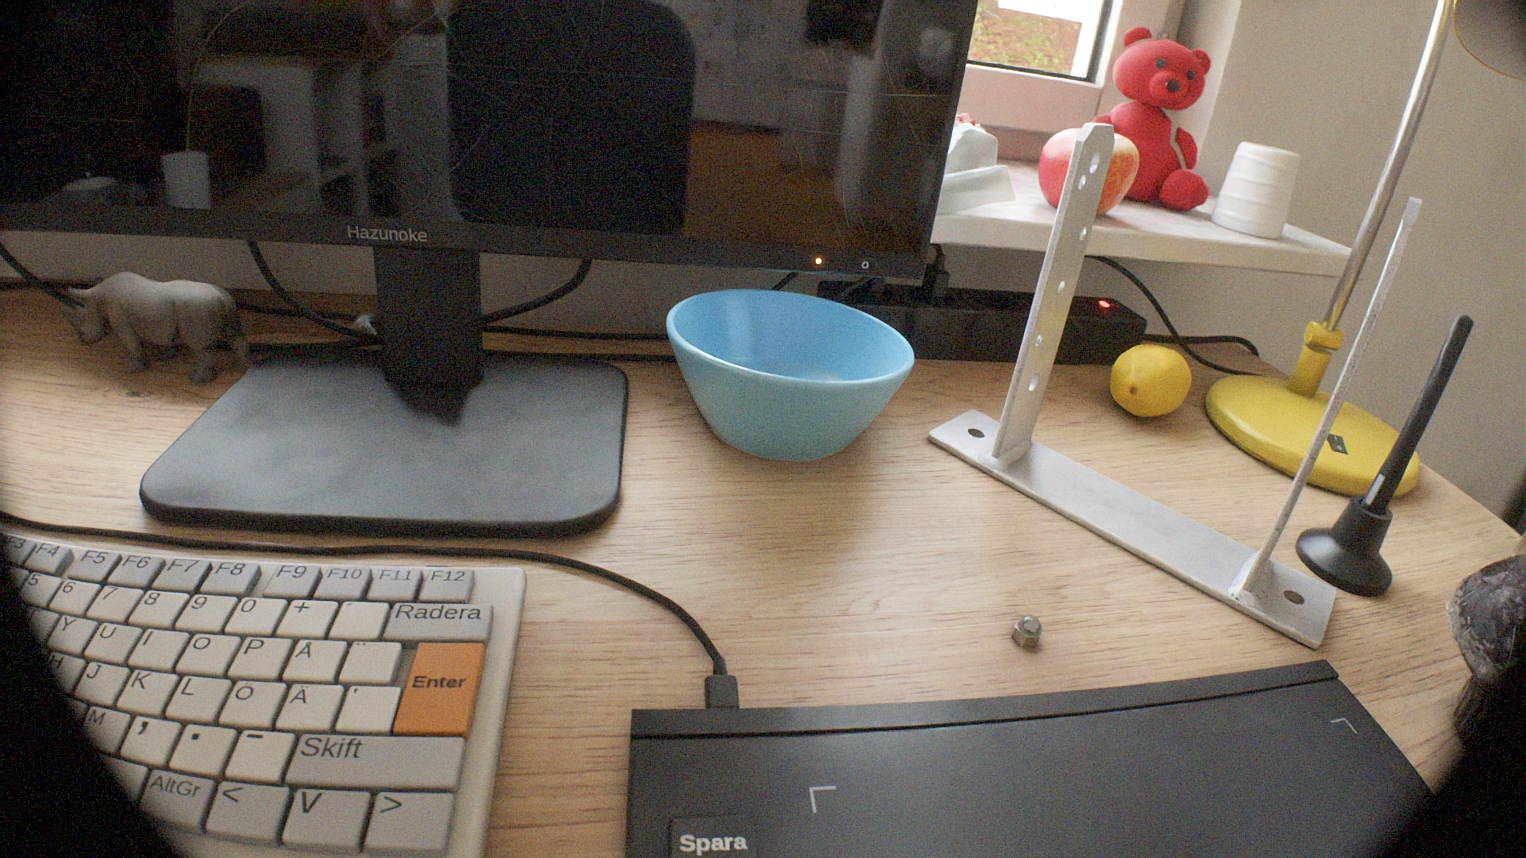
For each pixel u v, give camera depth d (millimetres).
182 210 302
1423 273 887
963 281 773
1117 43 764
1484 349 975
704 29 311
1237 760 233
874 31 323
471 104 307
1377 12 725
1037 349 396
